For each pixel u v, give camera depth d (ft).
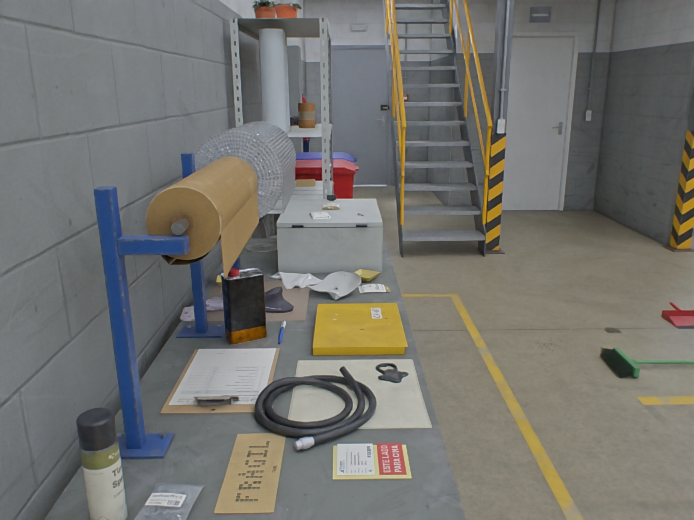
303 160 15.105
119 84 4.849
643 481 7.651
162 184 5.978
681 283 15.327
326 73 9.275
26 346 3.393
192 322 5.977
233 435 4.022
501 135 17.315
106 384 4.526
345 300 6.570
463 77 22.930
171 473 3.628
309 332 5.714
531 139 23.672
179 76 6.641
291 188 11.730
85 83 4.207
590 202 24.360
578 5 22.267
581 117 23.409
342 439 3.968
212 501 3.379
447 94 24.656
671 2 18.521
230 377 4.807
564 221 22.483
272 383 4.499
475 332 12.337
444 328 12.556
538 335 12.172
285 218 7.605
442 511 3.288
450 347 11.635
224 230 3.772
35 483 3.477
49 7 3.698
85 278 4.176
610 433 8.715
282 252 7.454
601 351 11.137
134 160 5.181
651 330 12.386
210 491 3.463
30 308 3.440
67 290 3.903
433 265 17.016
